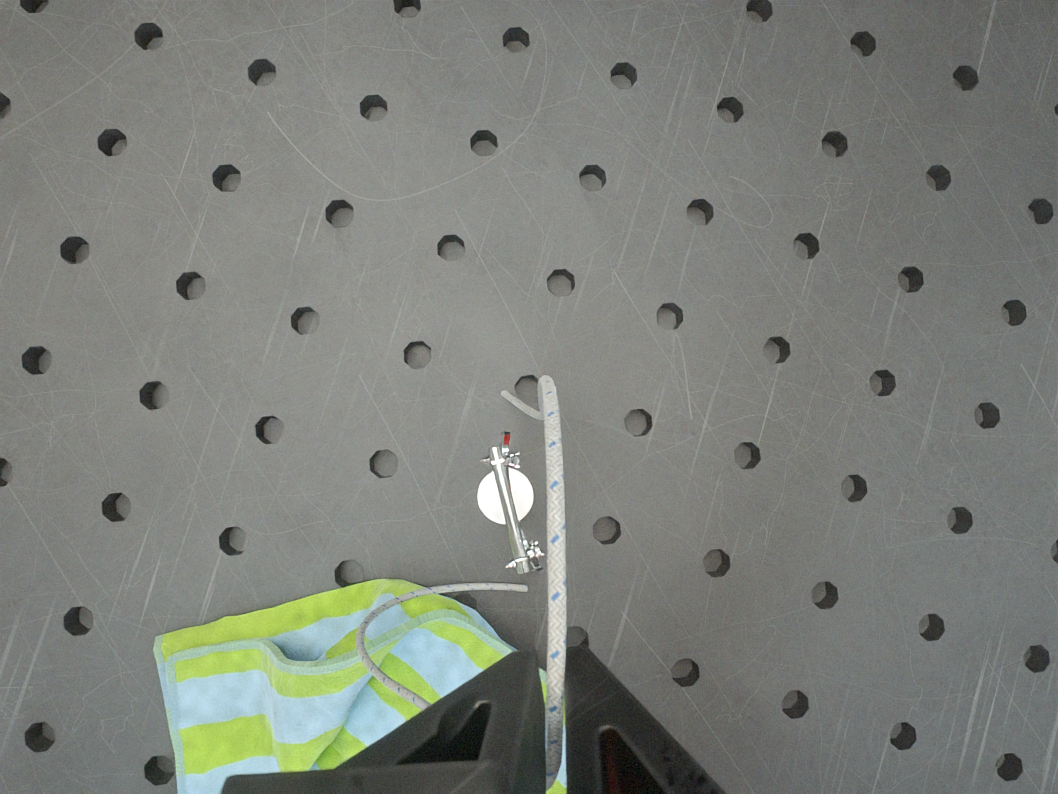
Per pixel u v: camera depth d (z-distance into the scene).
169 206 0.325
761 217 0.340
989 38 0.351
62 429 0.318
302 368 0.325
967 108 0.349
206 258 0.325
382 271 0.329
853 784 0.331
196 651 0.307
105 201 0.323
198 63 0.329
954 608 0.337
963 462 0.341
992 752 0.335
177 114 0.327
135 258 0.323
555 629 0.118
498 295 0.332
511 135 0.335
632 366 0.334
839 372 0.339
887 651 0.335
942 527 0.339
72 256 0.331
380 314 0.328
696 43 0.342
